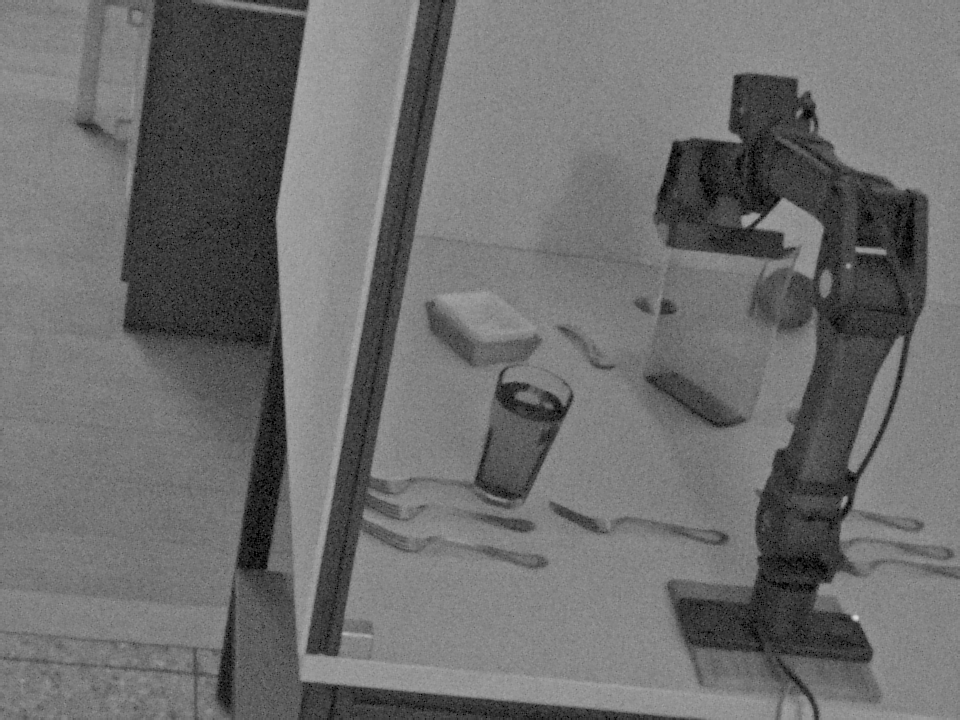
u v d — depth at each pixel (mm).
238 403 4134
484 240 3018
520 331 2650
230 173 4229
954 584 2364
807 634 2150
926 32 2950
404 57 1773
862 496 2518
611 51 2918
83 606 3407
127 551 3580
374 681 2030
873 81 2973
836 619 2200
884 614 2276
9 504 3648
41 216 4779
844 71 2963
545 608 2163
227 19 4096
